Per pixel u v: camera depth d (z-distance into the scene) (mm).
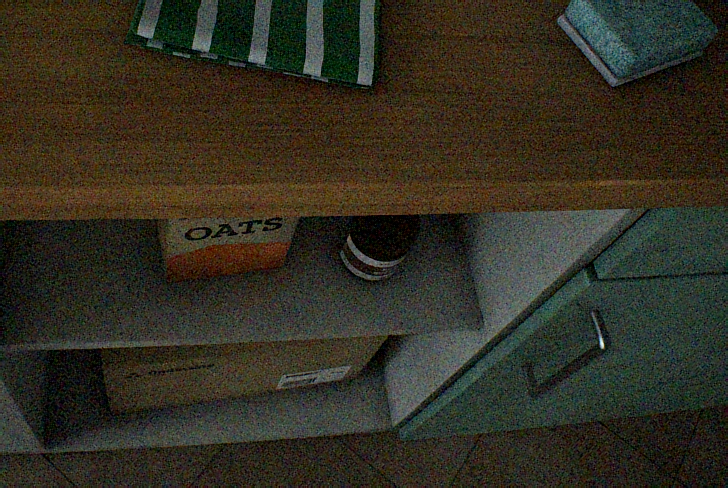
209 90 422
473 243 834
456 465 1191
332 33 452
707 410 1314
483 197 426
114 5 450
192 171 389
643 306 695
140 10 430
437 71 460
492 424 1077
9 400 795
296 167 401
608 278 624
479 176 417
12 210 382
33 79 407
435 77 457
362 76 434
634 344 805
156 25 425
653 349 834
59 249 775
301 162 403
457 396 903
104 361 883
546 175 425
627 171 437
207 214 407
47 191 371
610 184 431
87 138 390
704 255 607
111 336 730
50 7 441
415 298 808
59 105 400
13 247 768
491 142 433
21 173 372
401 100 441
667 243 574
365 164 409
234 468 1137
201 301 767
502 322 761
